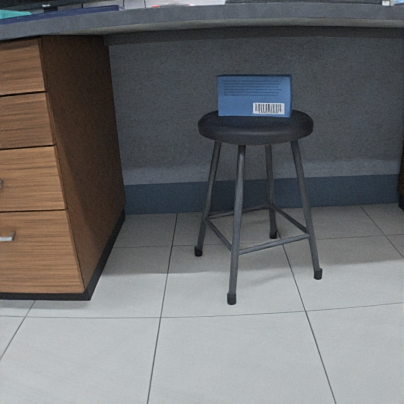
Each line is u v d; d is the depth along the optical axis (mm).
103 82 1347
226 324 1026
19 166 918
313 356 896
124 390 825
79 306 1115
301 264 1280
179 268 1294
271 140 964
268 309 1075
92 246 1164
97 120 1267
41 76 839
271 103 1046
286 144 1590
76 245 1025
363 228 1488
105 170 1350
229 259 1333
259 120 1019
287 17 769
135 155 1605
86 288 1122
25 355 923
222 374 863
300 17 769
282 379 838
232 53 1456
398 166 1624
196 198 1677
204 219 1285
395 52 1446
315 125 1560
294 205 1691
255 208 1352
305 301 1098
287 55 1457
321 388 804
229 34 1347
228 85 1062
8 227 981
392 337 929
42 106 864
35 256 1013
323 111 1538
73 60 1037
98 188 1257
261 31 1342
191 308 1096
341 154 1605
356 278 1184
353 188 1662
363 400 761
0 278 1042
